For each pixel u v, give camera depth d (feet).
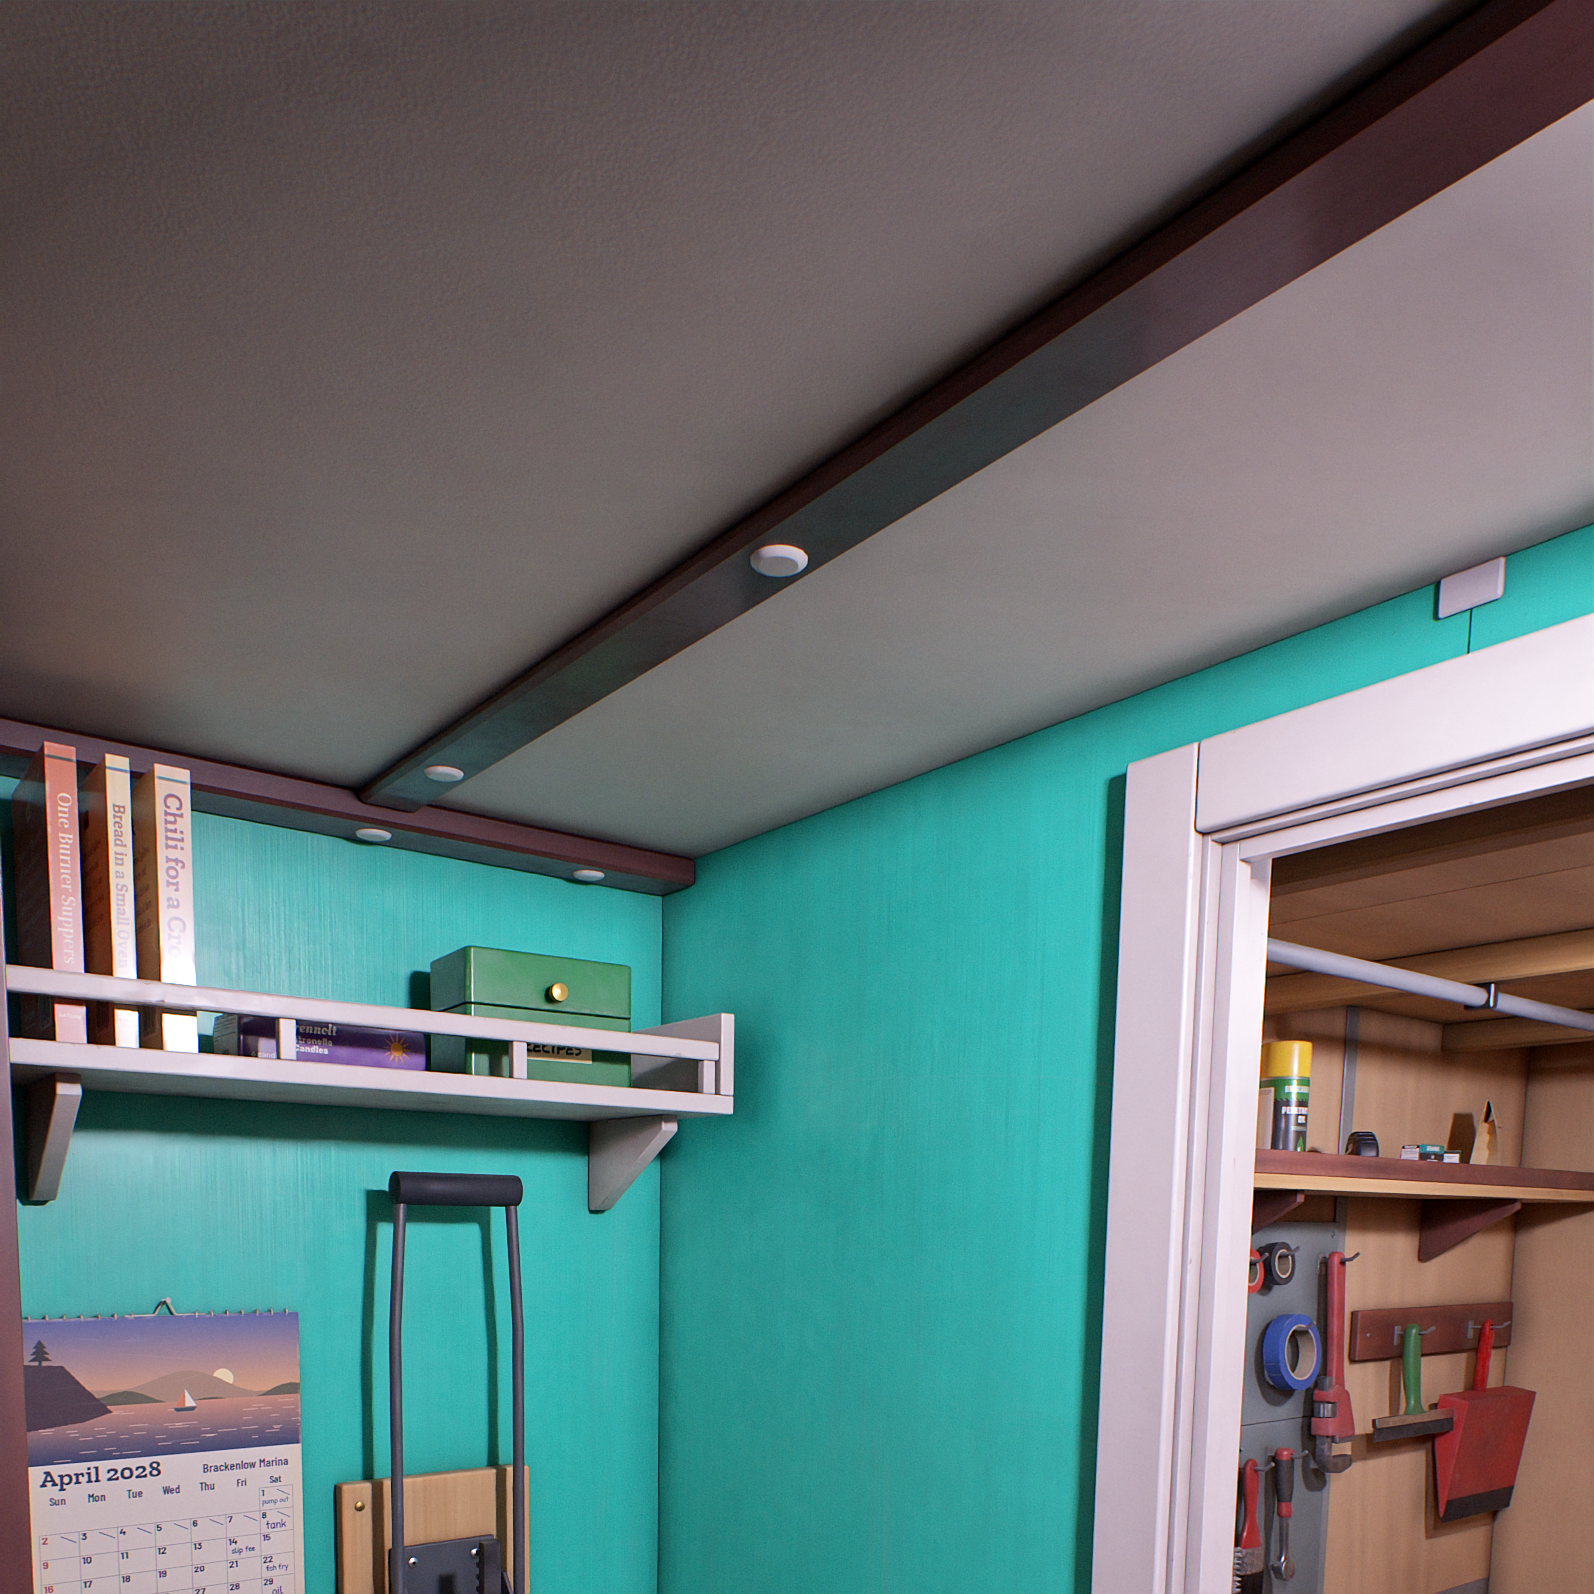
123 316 1.641
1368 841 3.513
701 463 1.943
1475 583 2.211
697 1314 4.196
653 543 2.175
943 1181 3.293
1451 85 1.240
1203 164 1.385
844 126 1.343
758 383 1.756
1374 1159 5.863
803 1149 3.728
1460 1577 7.930
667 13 1.220
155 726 3.025
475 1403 4.010
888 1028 3.424
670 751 3.141
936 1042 3.288
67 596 2.391
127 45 1.260
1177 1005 2.679
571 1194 4.138
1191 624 2.444
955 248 1.508
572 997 3.609
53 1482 3.321
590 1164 4.145
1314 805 2.466
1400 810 2.378
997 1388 3.183
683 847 3.952
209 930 3.439
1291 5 1.204
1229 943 2.665
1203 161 1.381
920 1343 3.388
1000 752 3.075
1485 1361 7.515
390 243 1.512
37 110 1.336
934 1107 3.305
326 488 2.023
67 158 1.396
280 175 1.415
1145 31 1.232
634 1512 4.387
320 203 1.454
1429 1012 6.810
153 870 2.941
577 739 3.071
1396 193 1.370
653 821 3.697
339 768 3.292
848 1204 3.585
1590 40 1.192
